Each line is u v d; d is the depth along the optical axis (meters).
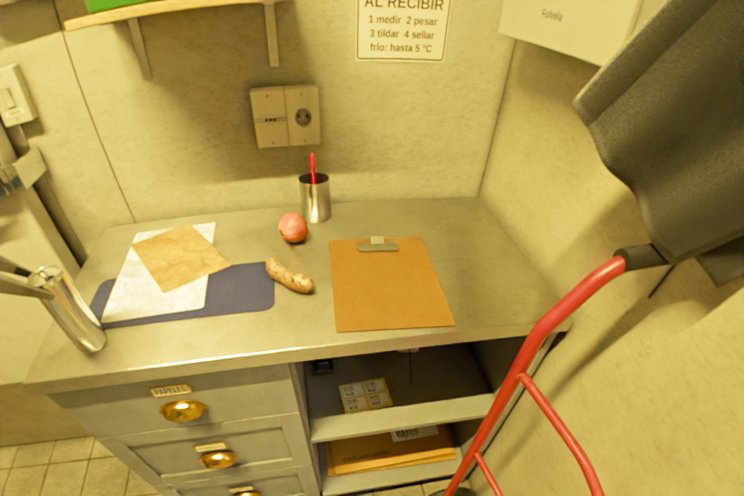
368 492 1.387
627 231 0.557
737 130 0.286
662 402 0.539
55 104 0.640
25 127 0.652
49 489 1.322
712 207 0.328
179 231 0.850
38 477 1.349
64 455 1.419
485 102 0.828
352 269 0.761
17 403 1.217
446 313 0.683
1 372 1.085
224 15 0.603
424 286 0.733
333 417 0.982
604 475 0.688
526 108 0.748
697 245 0.366
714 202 0.324
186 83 0.685
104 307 0.672
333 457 1.317
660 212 0.381
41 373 0.567
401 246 0.824
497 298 0.722
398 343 0.657
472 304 0.707
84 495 1.319
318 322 0.661
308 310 0.680
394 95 0.787
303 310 0.680
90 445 1.456
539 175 0.753
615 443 0.651
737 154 0.292
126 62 0.623
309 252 0.803
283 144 0.796
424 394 1.040
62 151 0.719
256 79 0.710
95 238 0.905
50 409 1.283
